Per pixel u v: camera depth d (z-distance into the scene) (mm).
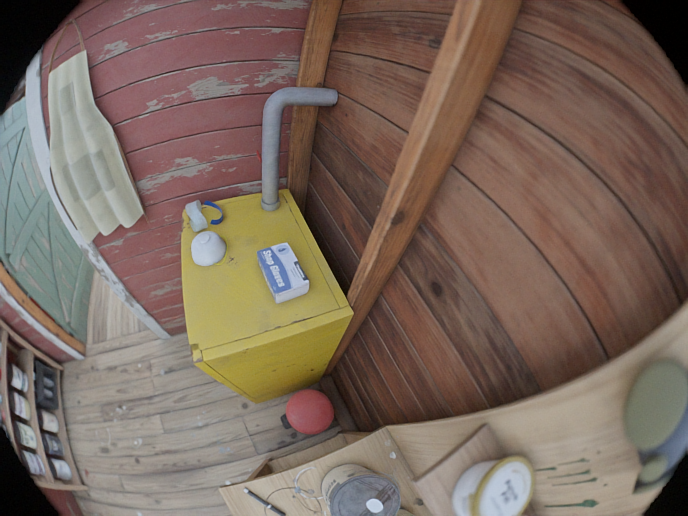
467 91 240
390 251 507
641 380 68
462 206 367
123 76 286
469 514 152
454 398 483
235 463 1015
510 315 327
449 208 394
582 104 135
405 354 641
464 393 451
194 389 1238
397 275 588
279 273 615
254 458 1074
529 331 296
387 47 365
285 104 549
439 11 222
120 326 1282
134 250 784
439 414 548
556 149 197
